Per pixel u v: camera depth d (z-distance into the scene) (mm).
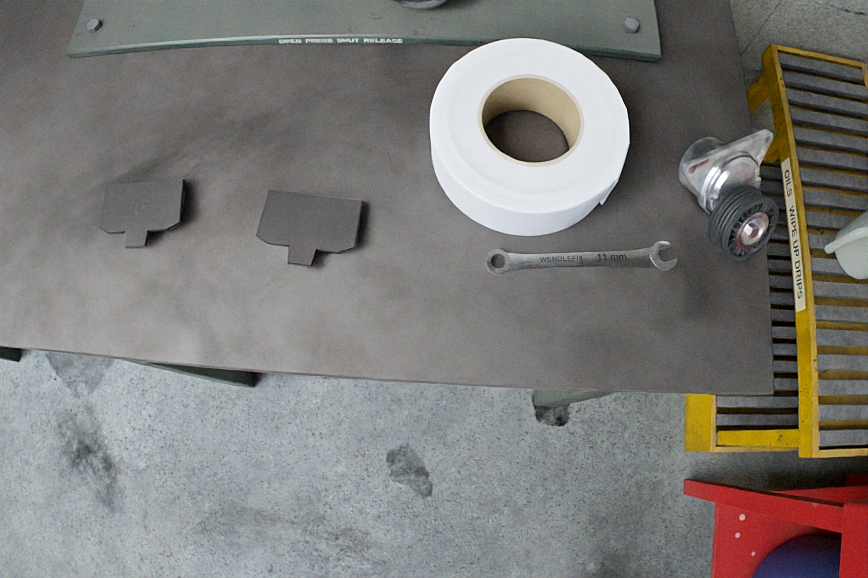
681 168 423
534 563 1239
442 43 515
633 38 507
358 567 1239
